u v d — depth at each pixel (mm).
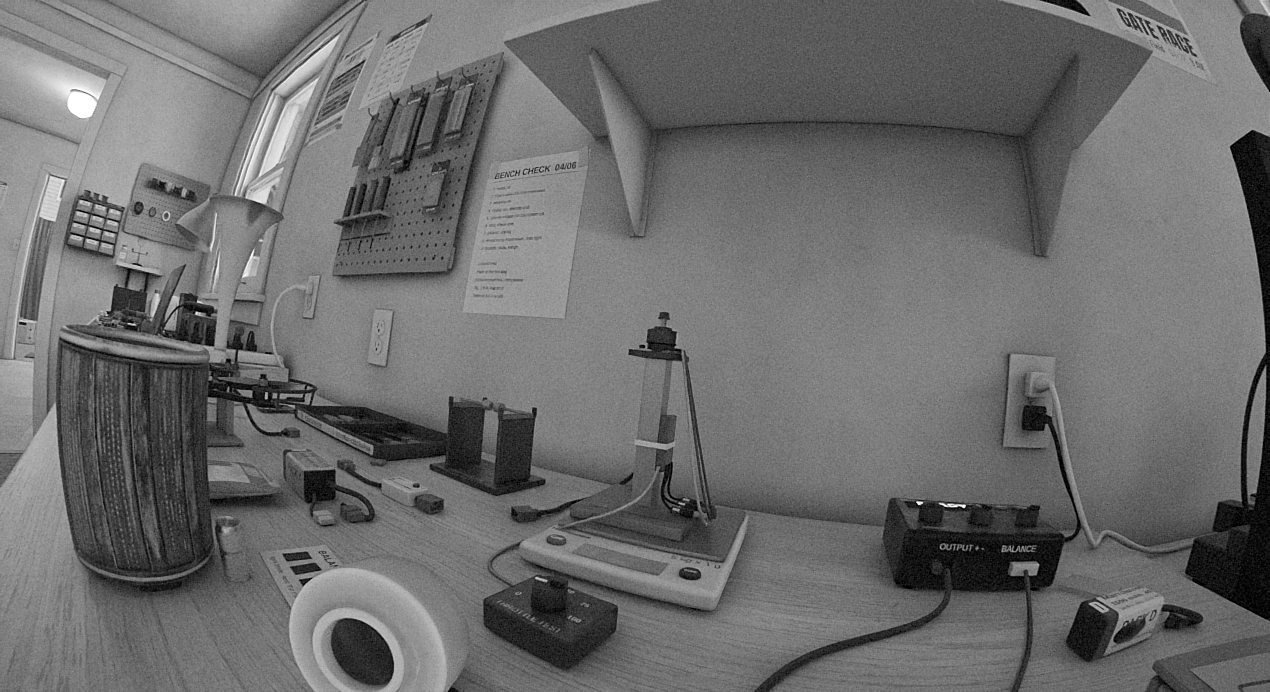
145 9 628
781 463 514
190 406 136
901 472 464
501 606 195
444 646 110
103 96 630
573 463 607
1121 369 367
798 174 549
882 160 513
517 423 492
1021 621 196
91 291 831
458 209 722
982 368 444
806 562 346
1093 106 314
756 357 541
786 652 206
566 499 474
